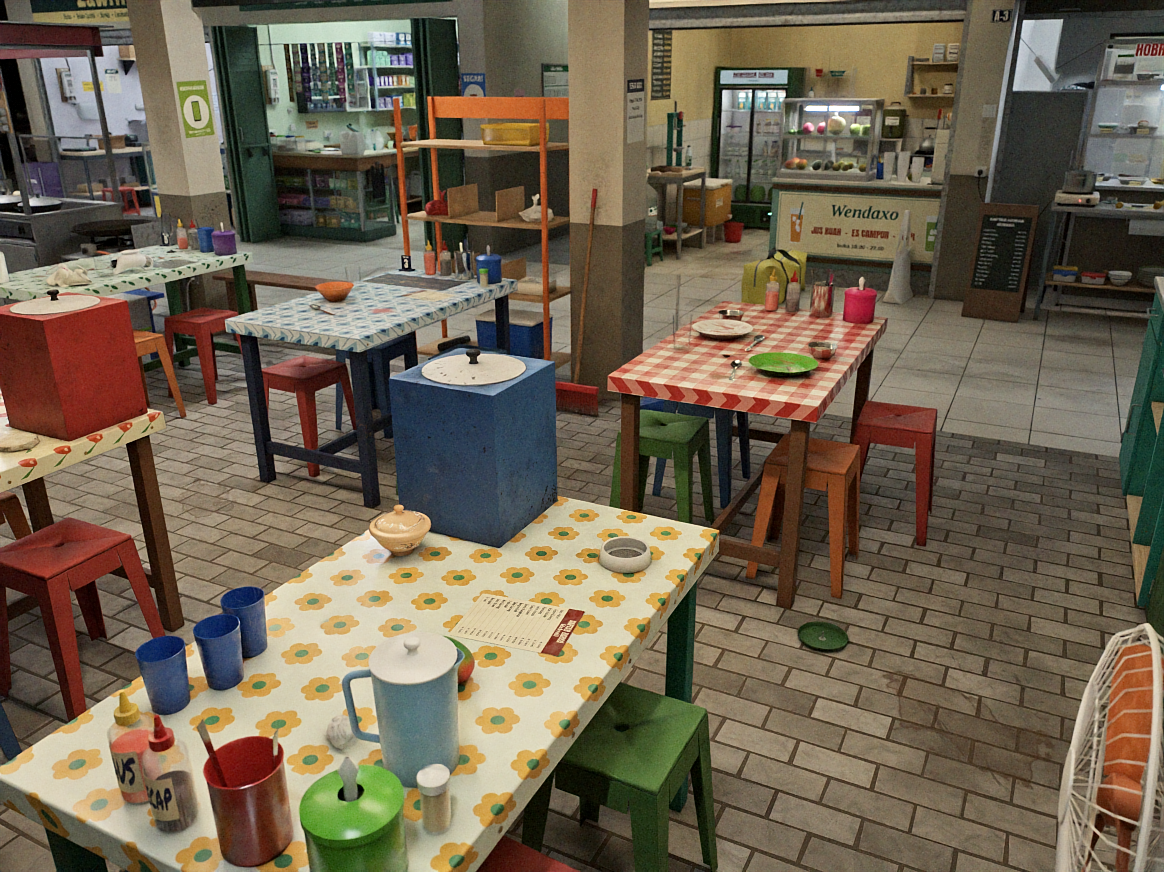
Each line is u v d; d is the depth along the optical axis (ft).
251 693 4.961
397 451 6.596
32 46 18.839
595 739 6.017
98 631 9.742
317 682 5.047
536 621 5.589
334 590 5.946
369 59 37.302
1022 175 23.861
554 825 7.289
